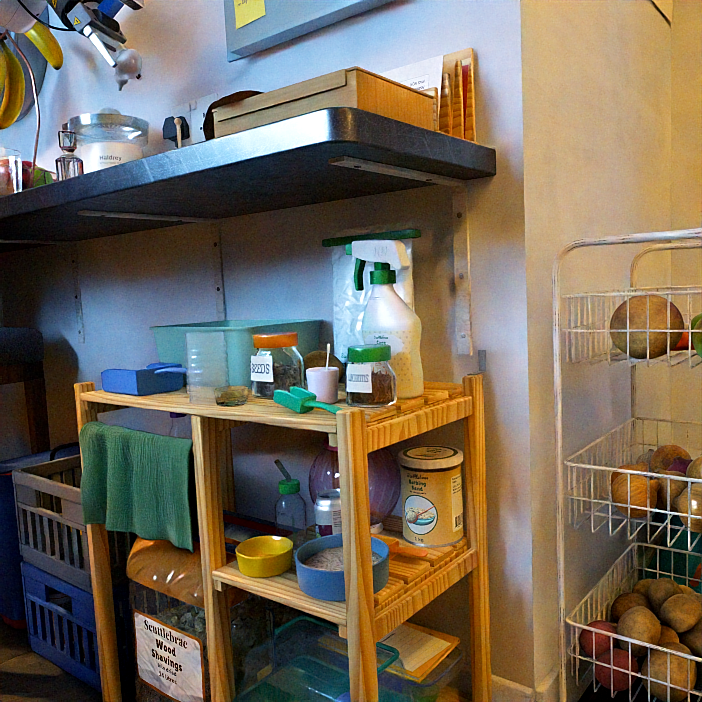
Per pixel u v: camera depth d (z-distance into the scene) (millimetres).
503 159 935
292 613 1134
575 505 981
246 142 757
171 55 1360
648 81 1396
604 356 1212
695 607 1073
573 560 1111
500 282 958
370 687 768
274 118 774
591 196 1137
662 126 1494
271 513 1319
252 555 939
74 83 1594
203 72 1305
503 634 1017
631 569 1384
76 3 1201
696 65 1508
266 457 1310
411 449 1012
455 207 983
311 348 1126
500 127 933
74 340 1723
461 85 914
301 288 1203
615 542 1292
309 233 1177
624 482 1006
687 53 1516
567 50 1035
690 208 1546
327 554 892
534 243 953
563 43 1021
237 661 1010
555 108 1002
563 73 1024
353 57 1077
